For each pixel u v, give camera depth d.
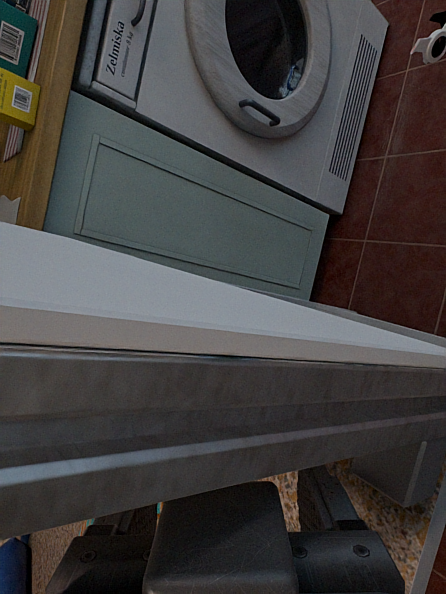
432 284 0.988
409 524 0.177
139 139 0.756
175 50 0.774
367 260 1.137
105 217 0.742
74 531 0.450
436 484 0.171
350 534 0.117
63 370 0.055
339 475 0.206
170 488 0.072
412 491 0.154
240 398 0.079
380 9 1.227
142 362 0.063
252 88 0.874
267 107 0.907
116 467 0.064
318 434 0.100
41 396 0.054
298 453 0.096
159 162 0.788
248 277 1.002
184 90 0.801
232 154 0.906
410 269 1.037
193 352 0.069
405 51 1.139
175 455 0.072
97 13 0.674
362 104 1.171
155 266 0.295
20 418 0.054
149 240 0.808
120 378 0.061
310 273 1.156
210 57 0.789
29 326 0.051
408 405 0.147
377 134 1.171
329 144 1.111
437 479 0.169
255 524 0.091
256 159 0.953
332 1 1.016
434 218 1.008
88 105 0.688
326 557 0.108
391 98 1.152
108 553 0.112
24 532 0.057
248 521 0.092
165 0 0.744
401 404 0.143
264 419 0.096
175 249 0.851
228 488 0.105
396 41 1.167
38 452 0.060
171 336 0.065
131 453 0.067
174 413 0.078
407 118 1.104
